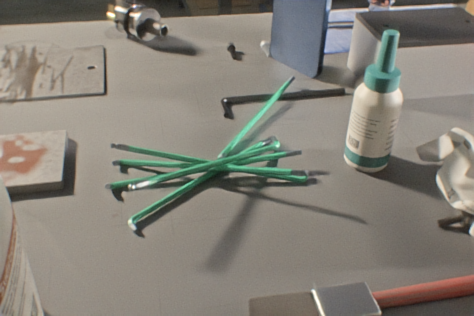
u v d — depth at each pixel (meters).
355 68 0.560
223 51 0.600
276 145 0.444
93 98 0.505
